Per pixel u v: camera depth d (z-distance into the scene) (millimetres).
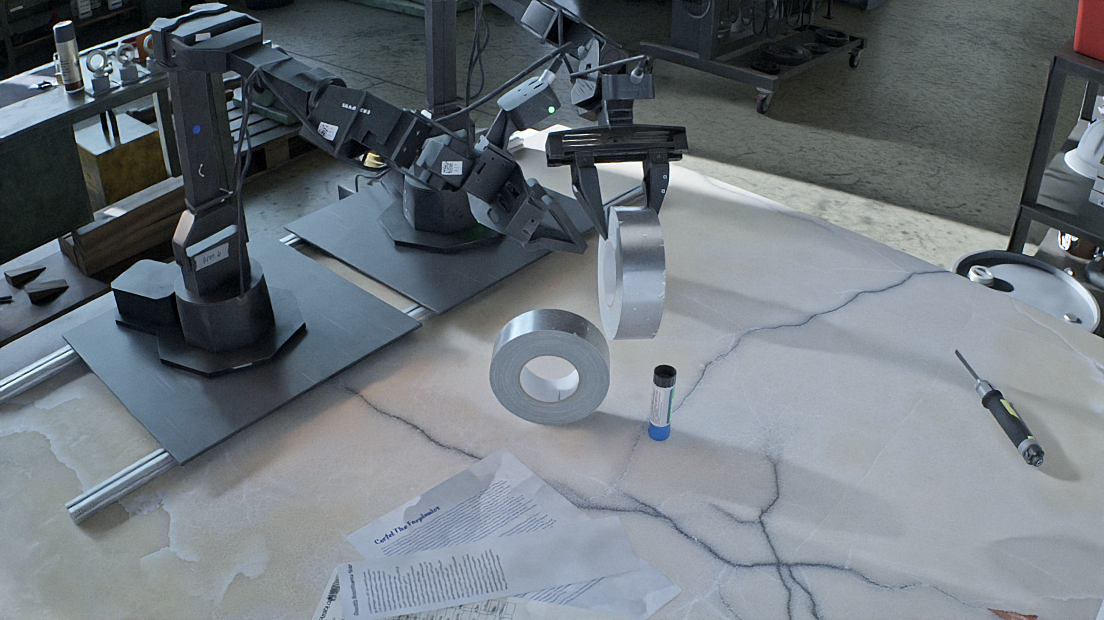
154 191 2800
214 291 1119
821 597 851
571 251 887
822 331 1231
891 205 3460
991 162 3873
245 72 870
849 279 1344
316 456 1027
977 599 832
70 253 2723
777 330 1233
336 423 1076
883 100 4484
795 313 1268
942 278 1350
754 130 4061
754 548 909
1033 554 875
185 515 942
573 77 983
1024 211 2032
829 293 1311
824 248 1422
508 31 5346
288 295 1244
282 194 3528
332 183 3600
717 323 1247
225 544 909
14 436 1037
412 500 968
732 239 1443
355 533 928
